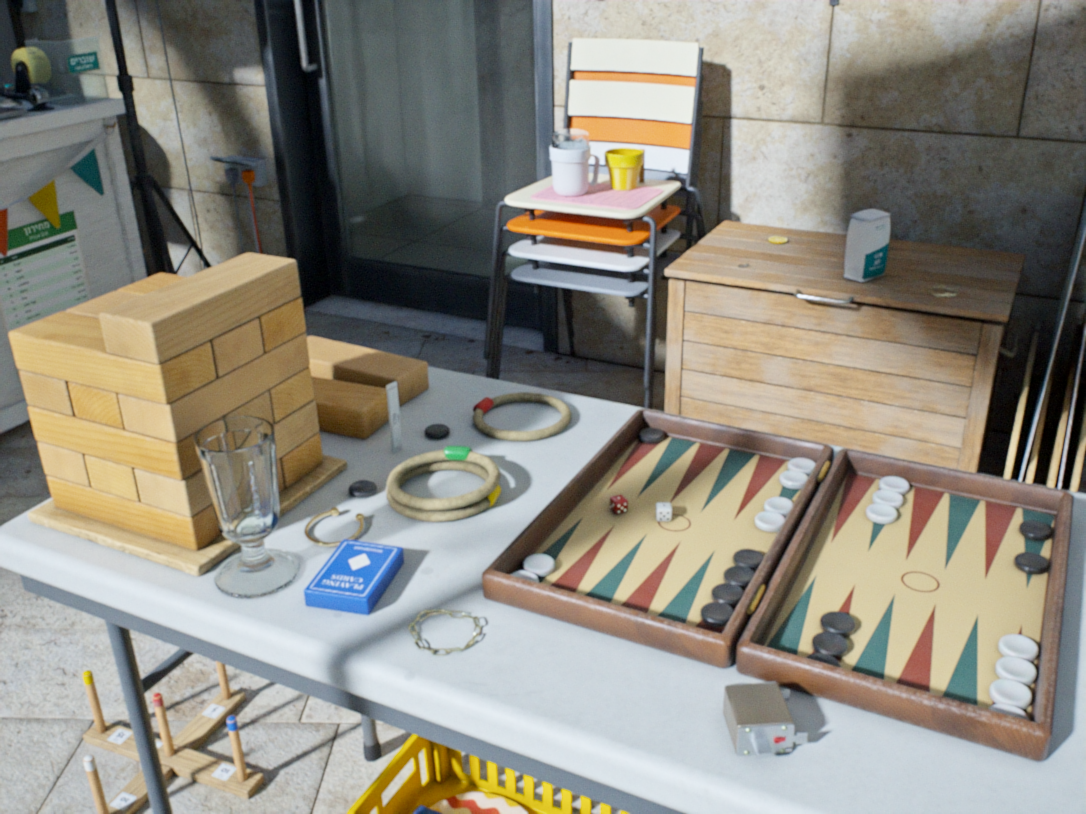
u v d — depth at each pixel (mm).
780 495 1162
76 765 1828
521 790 1757
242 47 3548
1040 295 2706
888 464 1180
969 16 2527
